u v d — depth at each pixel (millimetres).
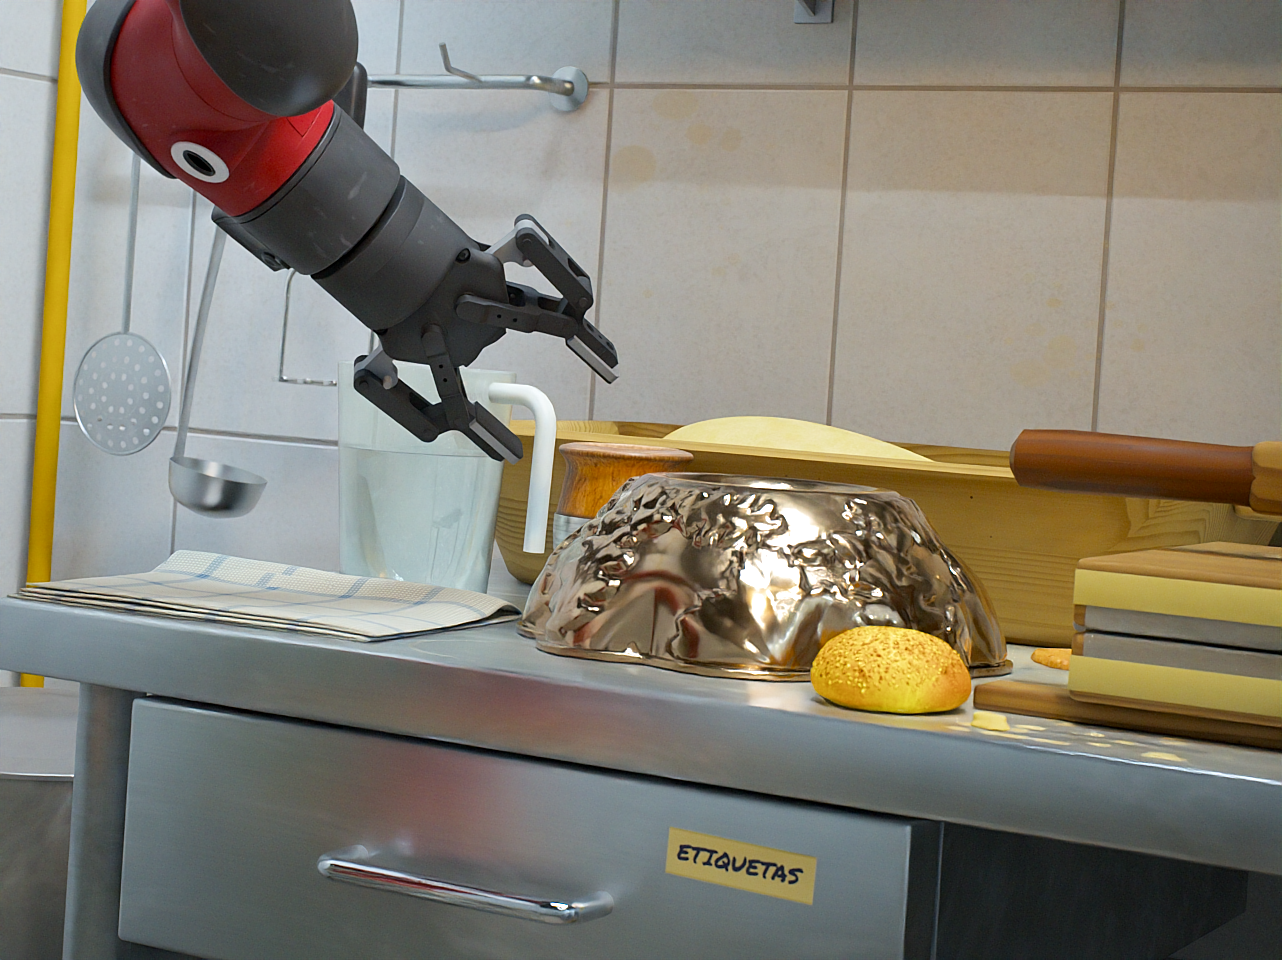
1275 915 1771
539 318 1443
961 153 1903
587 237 2064
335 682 1338
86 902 1460
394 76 2098
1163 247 1823
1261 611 1167
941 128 1912
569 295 1437
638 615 1347
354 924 1333
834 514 1361
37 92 2317
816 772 1198
